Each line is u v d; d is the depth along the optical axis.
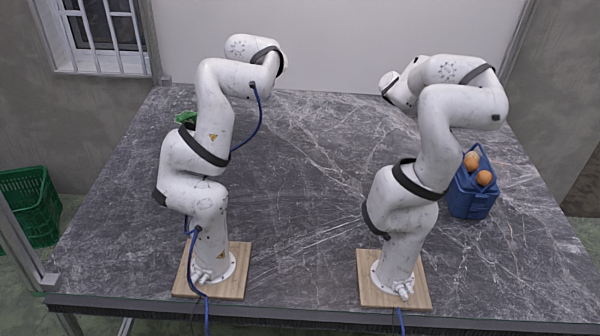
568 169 2.416
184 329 1.964
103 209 1.358
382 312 1.120
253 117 1.815
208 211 0.974
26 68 2.059
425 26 1.797
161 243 1.263
